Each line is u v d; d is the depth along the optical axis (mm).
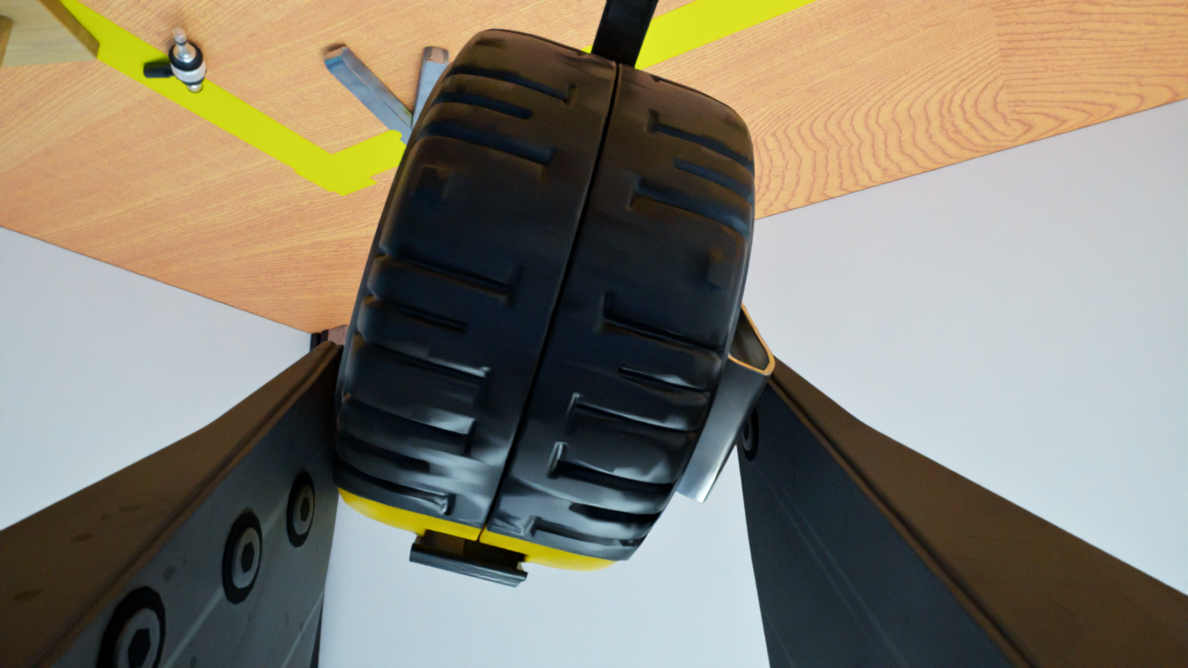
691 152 85
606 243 78
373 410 80
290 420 87
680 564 707
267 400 87
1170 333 575
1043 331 617
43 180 654
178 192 681
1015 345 624
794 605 89
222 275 838
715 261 80
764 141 646
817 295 717
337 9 490
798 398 91
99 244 762
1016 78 583
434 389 78
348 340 82
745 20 514
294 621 89
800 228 745
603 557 90
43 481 707
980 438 617
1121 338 589
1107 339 594
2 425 688
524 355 77
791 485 90
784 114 613
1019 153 666
